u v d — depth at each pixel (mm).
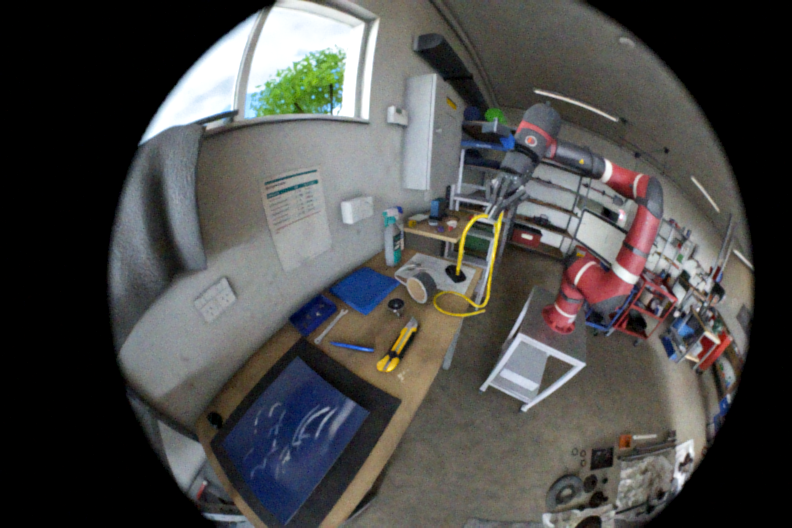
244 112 152
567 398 1058
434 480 676
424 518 453
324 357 419
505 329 1678
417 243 1275
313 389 335
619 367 1177
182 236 105
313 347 437
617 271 383
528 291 2182
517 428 934
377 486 610
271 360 376
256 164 250
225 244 250
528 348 1134
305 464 191
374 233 815
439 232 930
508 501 509
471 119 1033
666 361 992
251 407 243
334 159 466
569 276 607
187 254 127
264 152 253
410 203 1013
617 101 529
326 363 406
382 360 423
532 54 544
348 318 543
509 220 1364
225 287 268
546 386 1176
